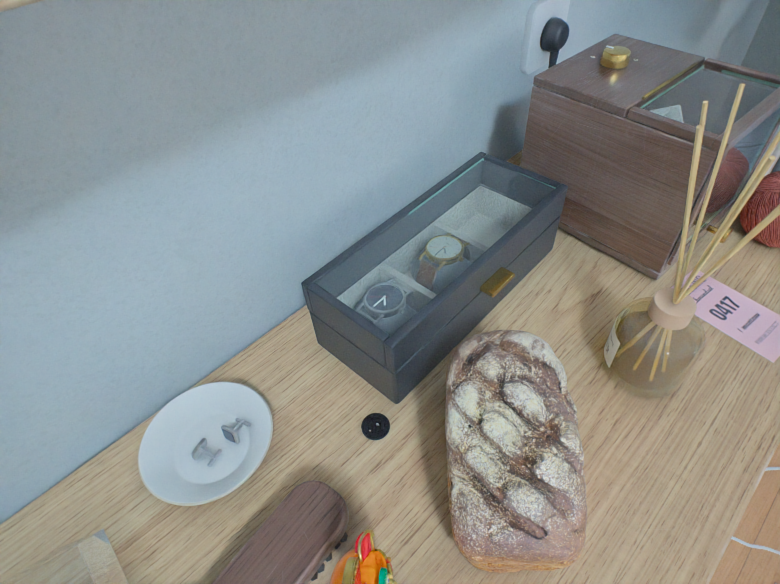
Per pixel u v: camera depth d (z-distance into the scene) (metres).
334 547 0.367
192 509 0.395
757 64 1.477
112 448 0.435
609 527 0.367
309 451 0.422
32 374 0.369
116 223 0.359
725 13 1.150
